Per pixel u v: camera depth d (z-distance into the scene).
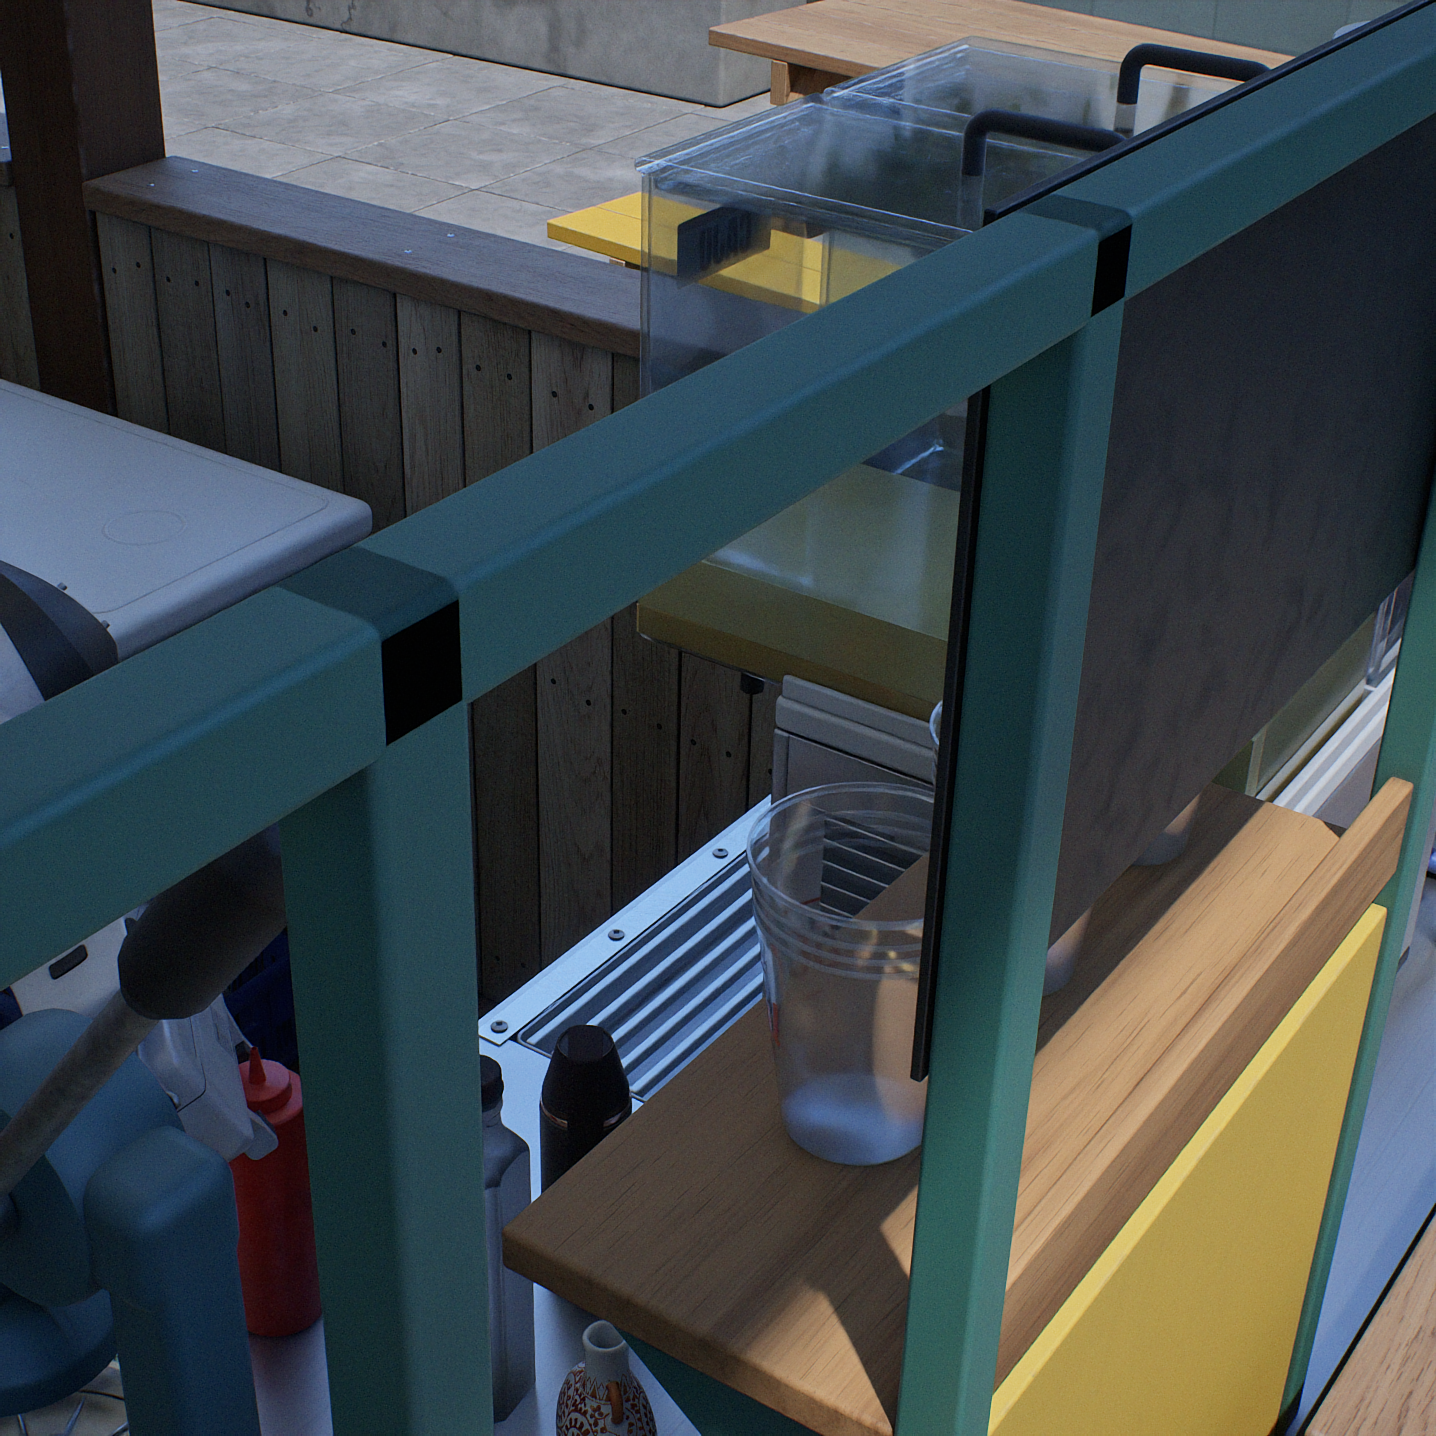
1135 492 0.681
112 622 2.243
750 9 6.875
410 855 0.376
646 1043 1.541
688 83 6.938
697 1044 1.549
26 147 2.804
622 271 2.510
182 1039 1.128
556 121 6.749
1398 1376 1.101
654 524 0.409
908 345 0.471
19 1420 0.953
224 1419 0.801
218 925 0.568
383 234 2.605
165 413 2.873
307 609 0.355
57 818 0.305
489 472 2.585
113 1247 0.747
